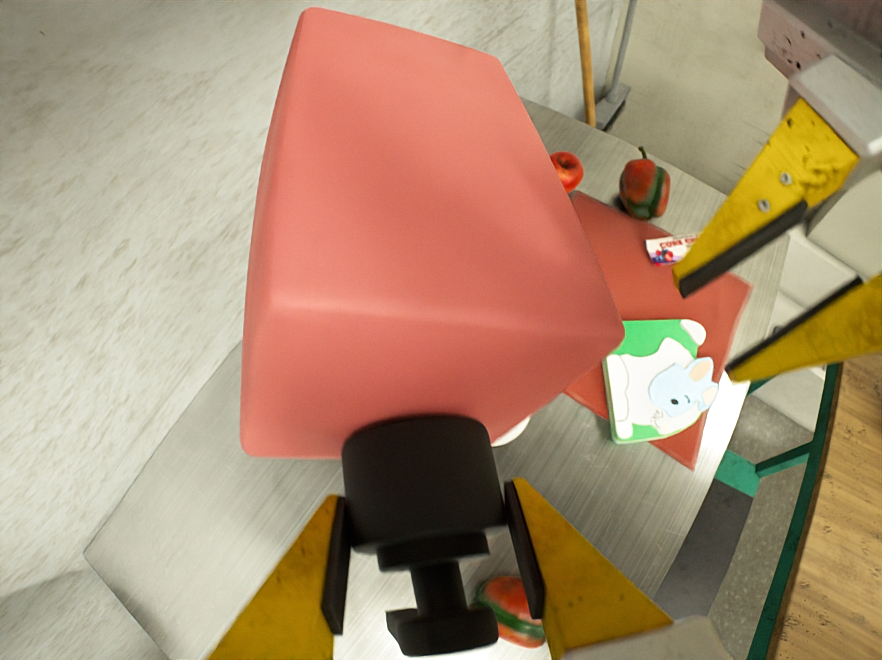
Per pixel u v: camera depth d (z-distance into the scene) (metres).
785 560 0.462
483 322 0.088
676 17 1.201
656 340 0.574
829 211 1.257
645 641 0.057
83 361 0.383
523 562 0.083
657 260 0.638
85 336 0.374
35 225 0.283
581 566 0.076
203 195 0.437
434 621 0.081
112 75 0.281
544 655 0.432
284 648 0.061
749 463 1.231
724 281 0.632
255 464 0.536
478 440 0.100
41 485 0.385
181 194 0.411
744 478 1.200
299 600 0.072
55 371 0.354
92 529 0.478
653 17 1.248
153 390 0.499
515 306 0.092
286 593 0.073
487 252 0.098
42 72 0.242
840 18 0.075
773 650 0.398
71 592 0.488
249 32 0.370
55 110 0.258
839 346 0.069
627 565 0.474
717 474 1.213
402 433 0.094
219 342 0.576
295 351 0.081
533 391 0.107
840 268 1.339
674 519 0.494
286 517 0.508
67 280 0.331
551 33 0.954
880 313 0.066
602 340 0.101
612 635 0.061
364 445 0.096
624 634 0.060
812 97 0.075
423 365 0.090
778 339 0.075
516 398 0.107
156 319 0.458
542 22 0.884
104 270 0.366
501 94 0.146
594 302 0.103
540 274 0.101
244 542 0.493
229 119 0.413
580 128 0.773
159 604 0.451
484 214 0.104
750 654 0.425
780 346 0.074
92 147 0.297
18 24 0.225
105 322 0.392
